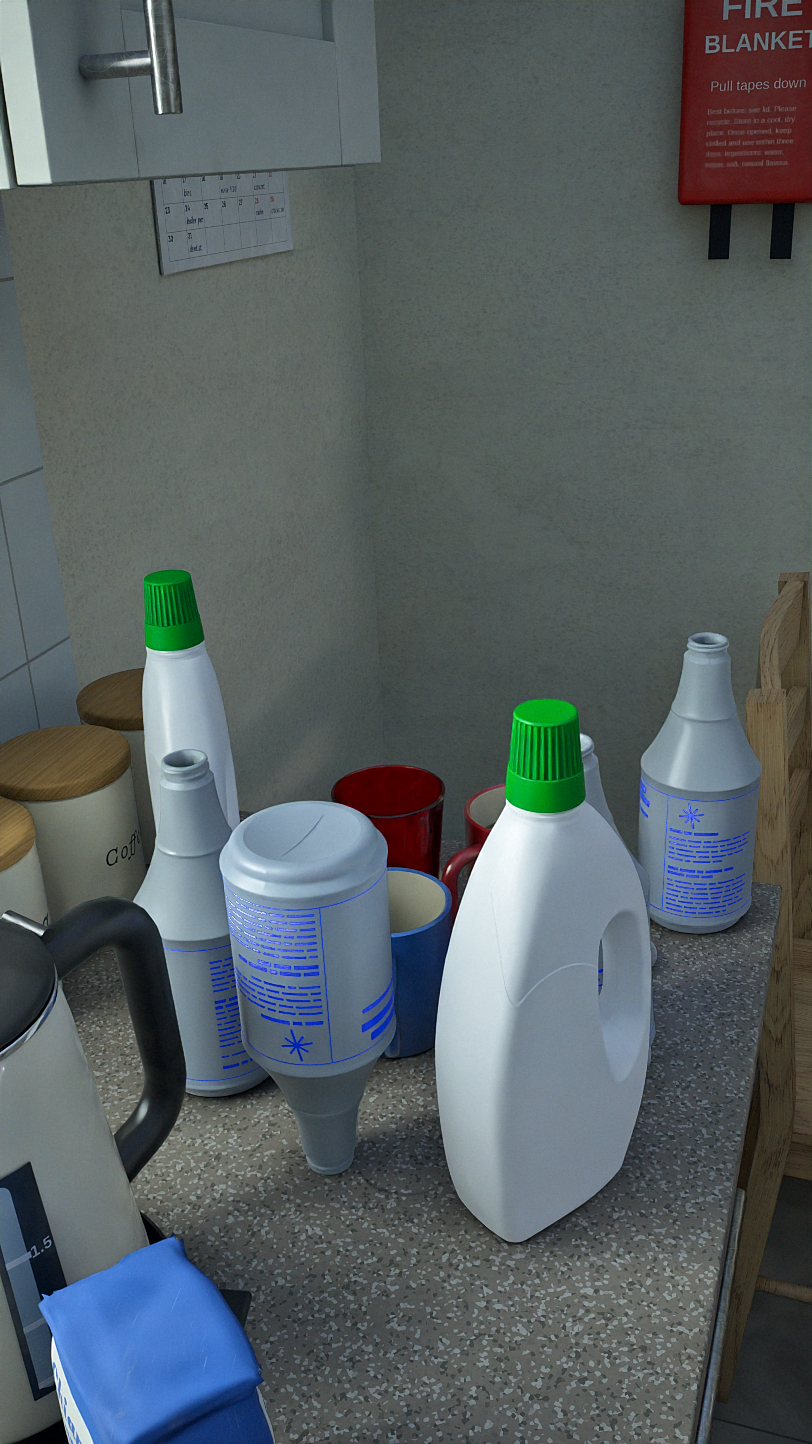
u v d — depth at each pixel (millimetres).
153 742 805
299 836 640
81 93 527
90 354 1102
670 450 1603
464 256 1592
